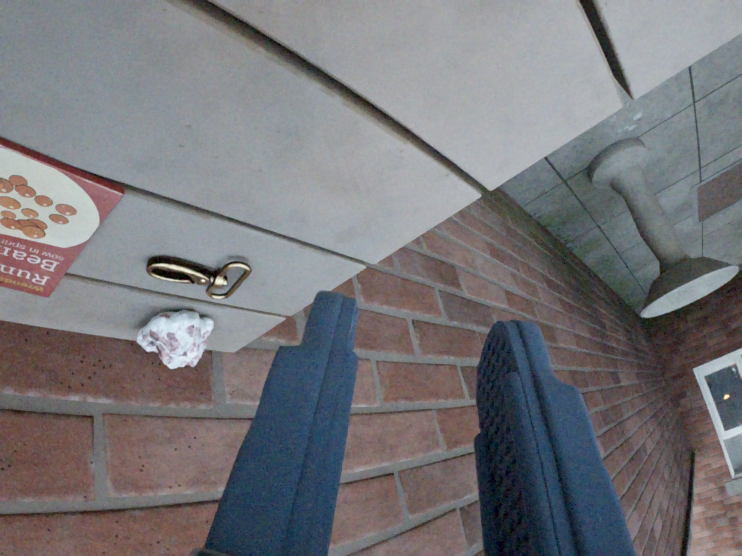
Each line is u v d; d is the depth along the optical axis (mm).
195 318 271
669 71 158
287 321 466
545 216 1803
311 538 52
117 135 138
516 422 76
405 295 676
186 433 321
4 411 224
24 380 242
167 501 283
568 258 2034
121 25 102
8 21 87
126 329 286
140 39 108
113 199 161
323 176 187
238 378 386
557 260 1790
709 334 3966
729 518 3326
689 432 3888
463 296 846
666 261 1262
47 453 233
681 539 1648
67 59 105
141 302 255
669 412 3163
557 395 80
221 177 173
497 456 86
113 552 232
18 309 226
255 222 207
